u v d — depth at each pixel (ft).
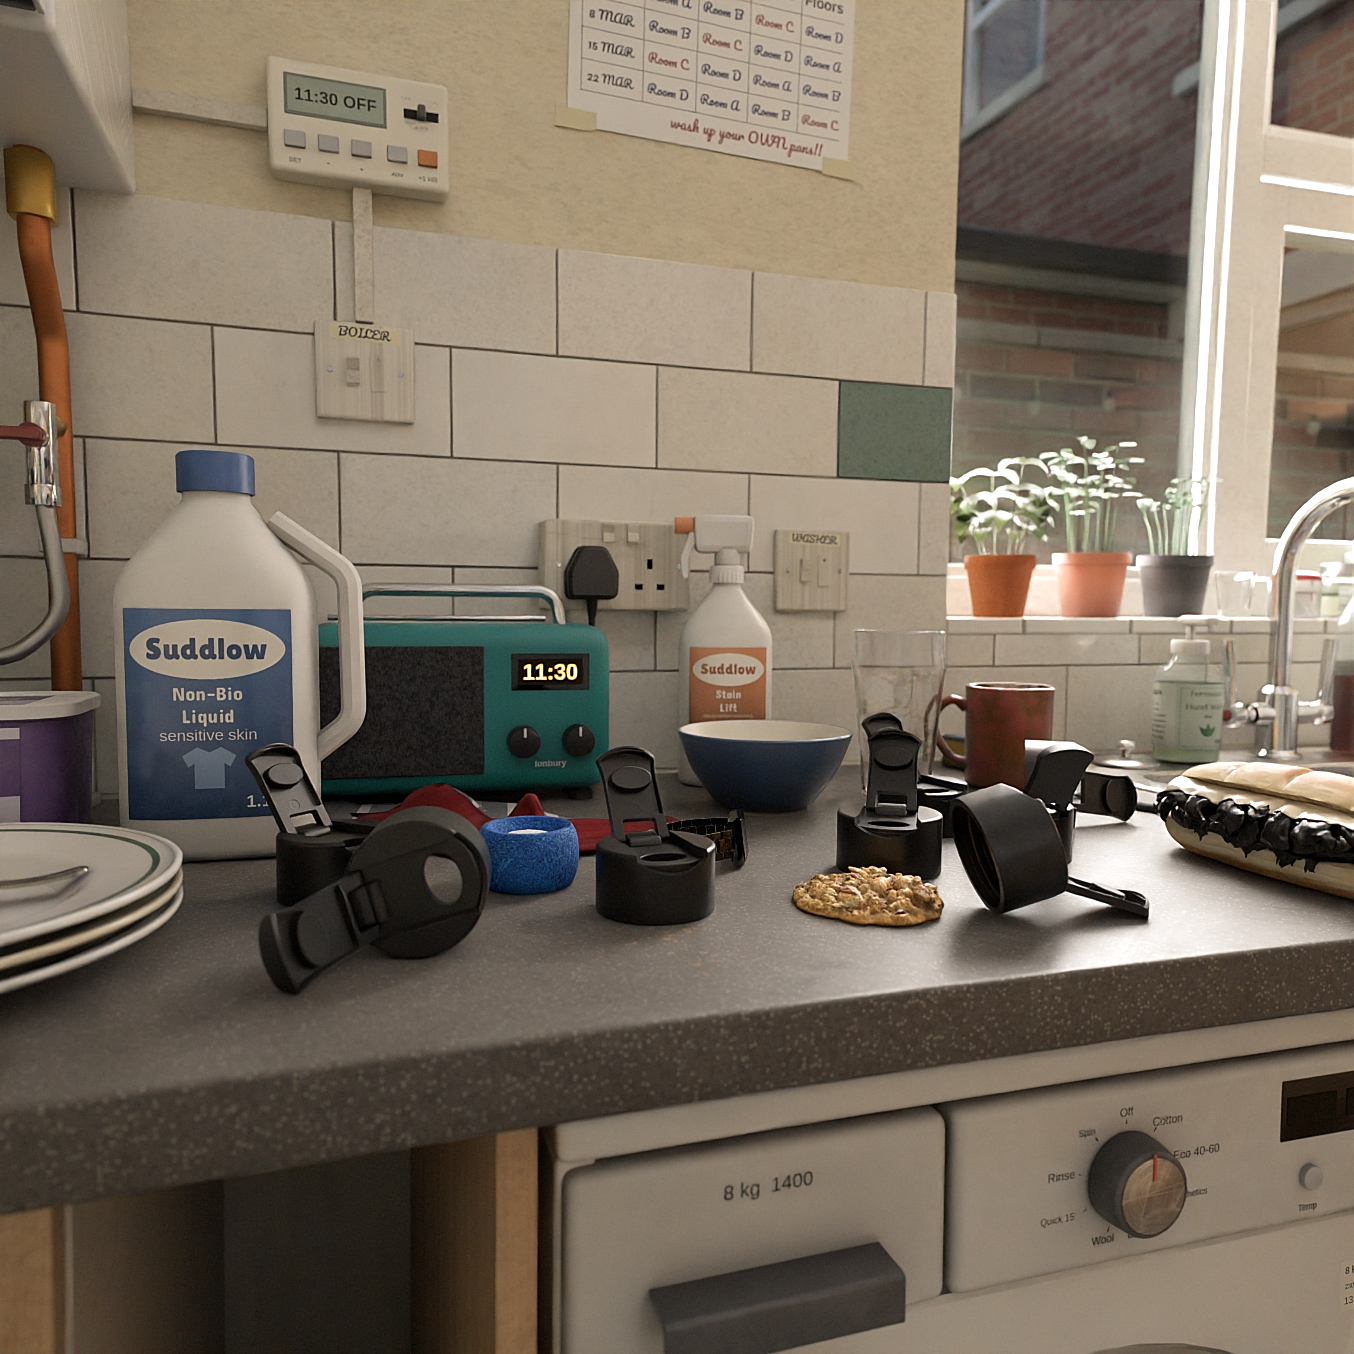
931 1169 1.724
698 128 3.383
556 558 3.193
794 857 2.327
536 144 3.231
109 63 2.585
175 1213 2.185
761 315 3.476
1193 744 3.688
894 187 3.624
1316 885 2.071
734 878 2.144
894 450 3.669
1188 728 3.689
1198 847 2.343
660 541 3.295
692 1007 1.458
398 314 3.113
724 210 3.437
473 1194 1.718
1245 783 2.266
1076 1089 1.827
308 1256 3.159
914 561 3.728
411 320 3.126
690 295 3.394
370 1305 3.229
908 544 3.715
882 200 3.613
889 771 2.357
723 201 3.433
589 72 3.260
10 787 2.177
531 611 3.304
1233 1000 1.727
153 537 2.230
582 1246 1.540
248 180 2.987
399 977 1.568
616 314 3.321
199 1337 2.560
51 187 2.608
